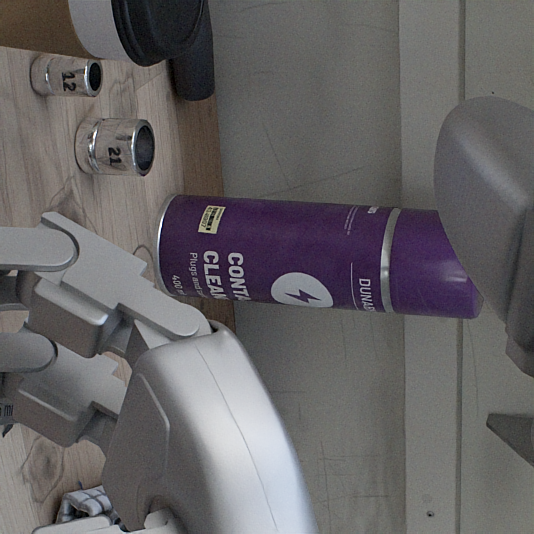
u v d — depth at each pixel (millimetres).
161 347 364
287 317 933
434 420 915
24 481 636
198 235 760
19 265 367
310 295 756
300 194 880
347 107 839
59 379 416
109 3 471
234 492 357
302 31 821
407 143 816
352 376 943
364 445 971
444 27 772
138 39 482
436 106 798
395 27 803
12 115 588
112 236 710
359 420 960
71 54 504
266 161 875
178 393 359
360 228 738
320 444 981
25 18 488
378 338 921
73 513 675
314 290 752
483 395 920
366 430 963
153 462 373
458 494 953
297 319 931
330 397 957
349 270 738
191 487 359
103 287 372
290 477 365
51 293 369
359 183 864
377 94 829
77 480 697
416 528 968
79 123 656
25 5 484
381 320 912
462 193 165
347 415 961
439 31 774
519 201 154
